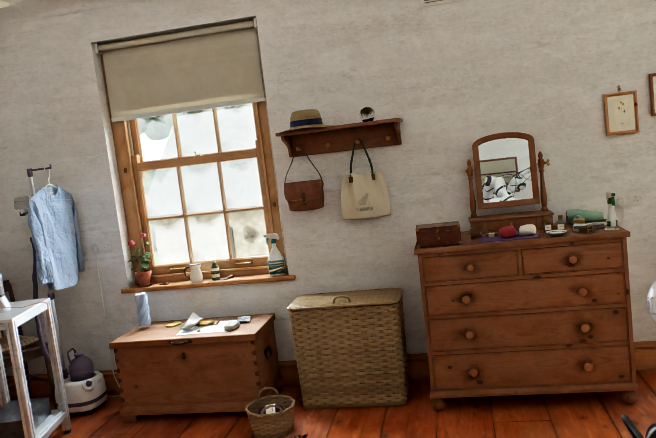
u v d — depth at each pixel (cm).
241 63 399.0
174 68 407.4
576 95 360.1
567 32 356.8
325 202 393.9
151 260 431.6
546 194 360.8
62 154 421.7
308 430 343.4
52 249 396.3
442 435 319.3
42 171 425.9
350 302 359.0
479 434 315.8
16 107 423.4
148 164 423.3
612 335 324.9
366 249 393.0
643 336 370.1
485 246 329.0
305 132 366.3
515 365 335.7
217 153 413.9
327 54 382.2
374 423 342.4
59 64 414.0
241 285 410.7
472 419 333.2
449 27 367.8
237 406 367.7
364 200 380.8
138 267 432.6
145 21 400.0
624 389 325.7
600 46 354.6
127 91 414.9
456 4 365.5
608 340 325.6
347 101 383.6
